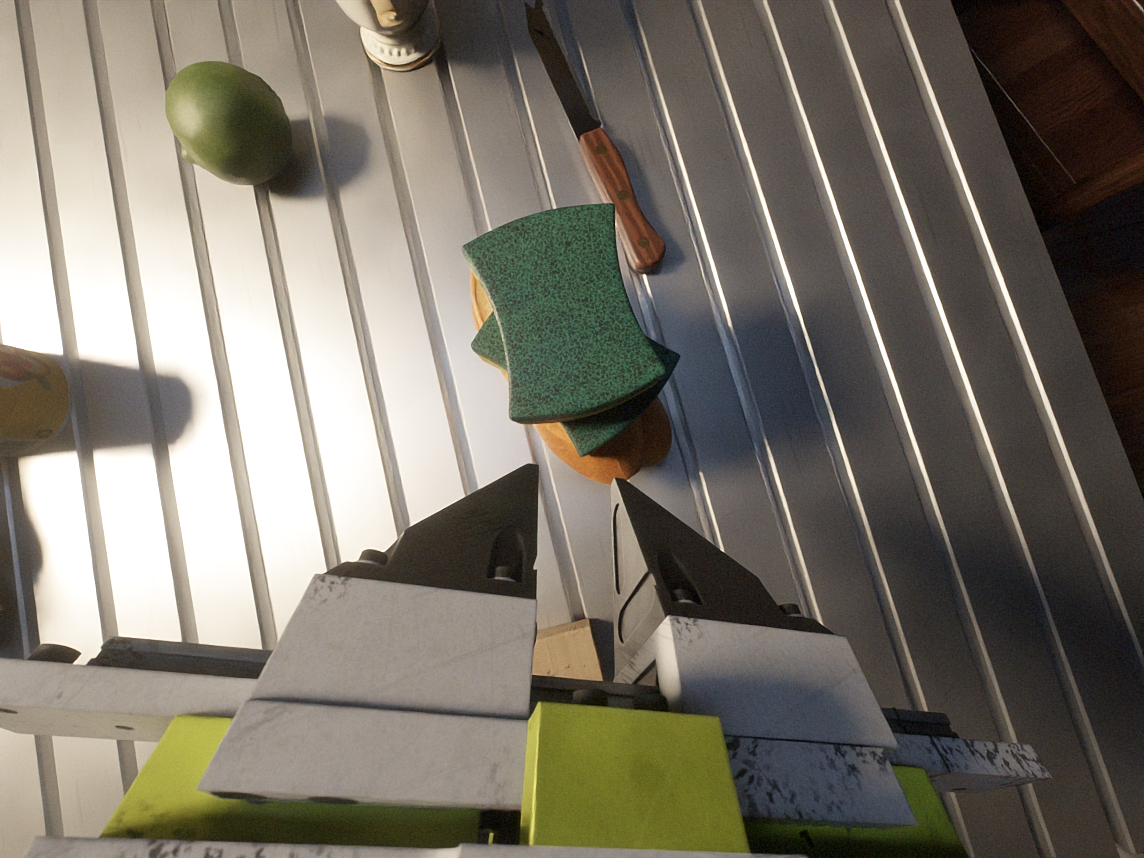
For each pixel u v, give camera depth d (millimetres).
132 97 305
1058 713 266
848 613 271
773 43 318
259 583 276
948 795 264
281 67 308
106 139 302
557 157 302
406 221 303
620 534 129
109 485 277
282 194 298
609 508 277
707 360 288
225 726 63
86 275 291
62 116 303
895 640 277
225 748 54
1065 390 287
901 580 274
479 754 60
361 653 67
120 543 273
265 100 258
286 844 50
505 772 59
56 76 306
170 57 317
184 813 56
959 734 264
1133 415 1007
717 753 58
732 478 280
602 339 170
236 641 267
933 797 77
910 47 316
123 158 300
